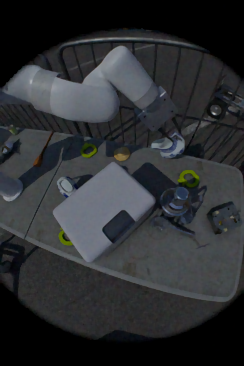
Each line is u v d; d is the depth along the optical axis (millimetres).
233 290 431
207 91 2002
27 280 1124
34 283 1113
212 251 499
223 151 1531
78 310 1016
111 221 372
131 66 250
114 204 384
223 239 512
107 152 716
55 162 715
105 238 351
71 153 730
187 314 951
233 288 434
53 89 216
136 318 973
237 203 564
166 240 530
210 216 534
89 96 235
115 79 268
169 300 1012
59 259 1194
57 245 548
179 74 2235
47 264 1180
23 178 691
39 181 676
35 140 794
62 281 1117
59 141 772
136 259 510
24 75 206
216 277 460
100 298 1051
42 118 1986
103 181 415
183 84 2097
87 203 392
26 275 1143
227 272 462
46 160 725
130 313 992
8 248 1250
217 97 1523
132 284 1083
